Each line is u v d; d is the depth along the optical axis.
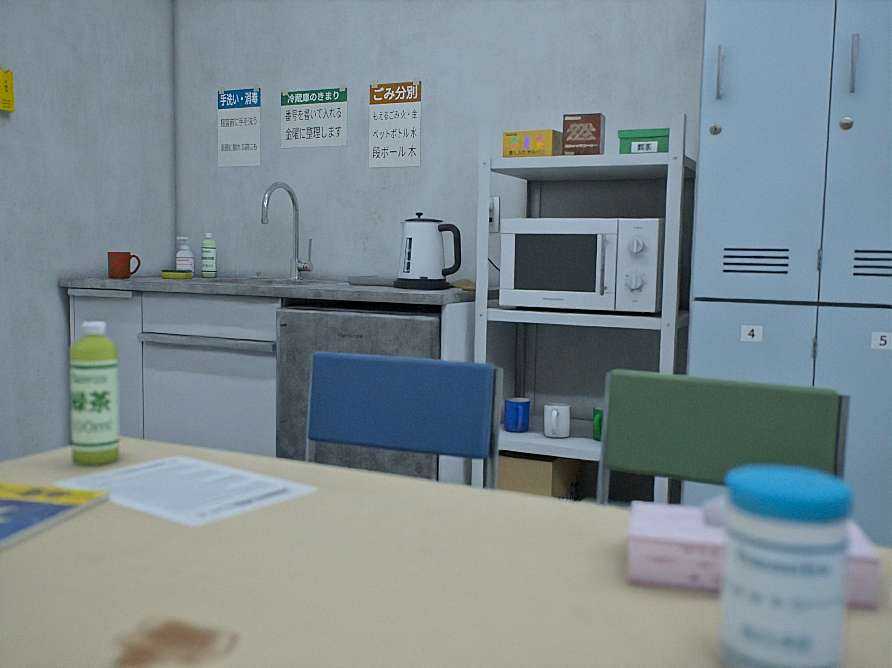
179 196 3.586
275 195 3.379
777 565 0.642
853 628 0.768
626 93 2.765
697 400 1.556
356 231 3.233
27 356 2.996
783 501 0.636
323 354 1.826
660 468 1.584
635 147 2.409
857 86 2.022
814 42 2.054
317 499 1.134
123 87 3.313
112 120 3.274
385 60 3.128
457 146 3.031
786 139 2.096
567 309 2.656
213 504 1.100
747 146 2.136
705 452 1.544
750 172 2.137
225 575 0.864
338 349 2.593
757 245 2.143
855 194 2.041
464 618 0.773
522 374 2.955
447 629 0.750
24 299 2.973
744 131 2.136
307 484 1.205
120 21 3.281
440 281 2.746
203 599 0.804
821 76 2.053
